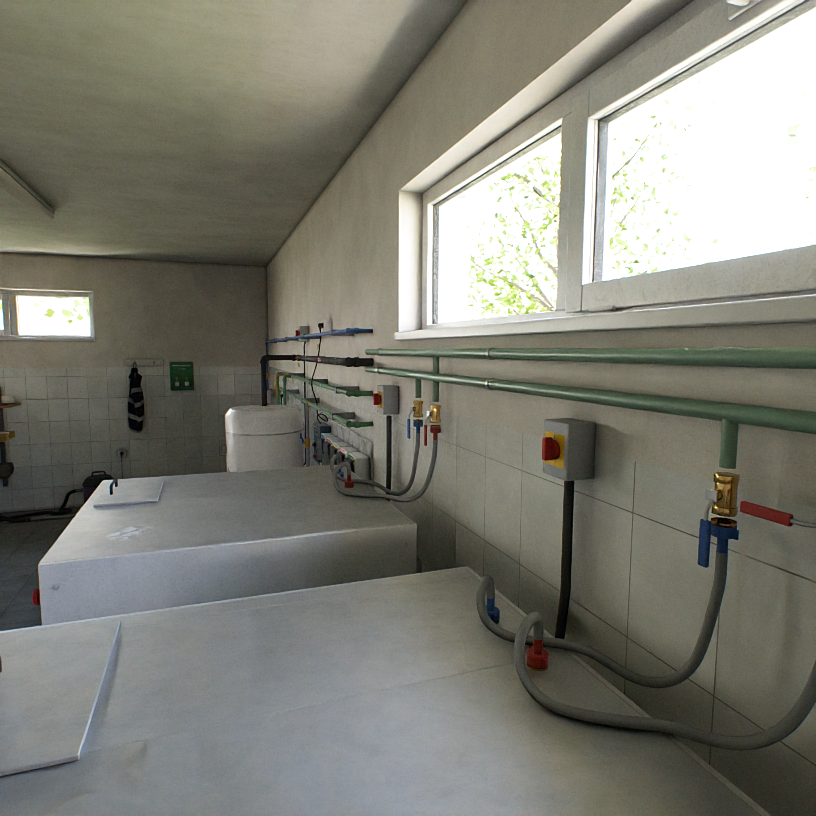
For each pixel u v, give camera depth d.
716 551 0.835
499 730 0.755
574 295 1.347
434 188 2.181
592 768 0.687
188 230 4.851
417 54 1.951
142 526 1.619
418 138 2.052
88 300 6.389
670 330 0.974
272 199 3.841
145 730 0.753
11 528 5.679
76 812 0.619
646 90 1.142
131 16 1.733
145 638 0.992
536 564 1.399
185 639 0.989
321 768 0.685
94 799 0.637
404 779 0.668
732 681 0.880
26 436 6.228
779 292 0.878
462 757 0.705
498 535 1.579
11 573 4.542
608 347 1.125
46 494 6.350
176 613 1.086
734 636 0.874
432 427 1.850
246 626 1.036
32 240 5.323
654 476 1.020
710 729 0.922
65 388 6.310
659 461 1.007
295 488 2.068
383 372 2.335
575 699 0.823
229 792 0.648
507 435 1.514
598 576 1.176
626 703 0.814
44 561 1.350
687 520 0.953
